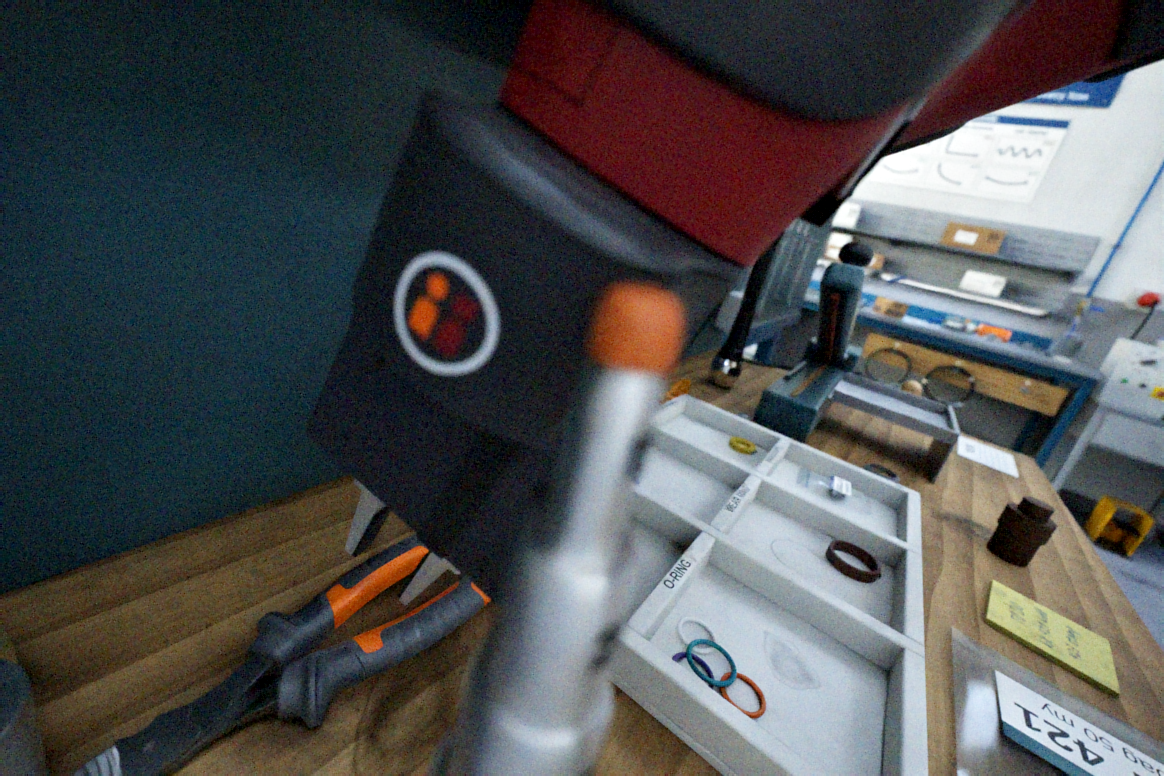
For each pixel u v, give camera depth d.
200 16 0.221
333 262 0.312
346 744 0.210
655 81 0.087
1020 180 2.967
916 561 0.390
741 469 0.482
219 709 0.202
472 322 0.087
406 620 0.245
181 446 0.279
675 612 0.315
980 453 0.783
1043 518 0.462
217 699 0.205
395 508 0.174
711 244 0.105
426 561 0.196
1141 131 2.662
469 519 0.162
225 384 0.286
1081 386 2.539
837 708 0.273
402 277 0.091
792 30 0.078
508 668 0.066
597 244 0.077
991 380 2.829
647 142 0.092
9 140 0.190
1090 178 2.799
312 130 0.274
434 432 0.158
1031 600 0.417
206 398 0.281
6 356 0.210
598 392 0.055
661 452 0.530
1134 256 2.741
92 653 0.223
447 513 0.162
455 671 0.252
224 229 0.258
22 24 0.182
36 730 0.159
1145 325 2.753
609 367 0.055
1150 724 0.319
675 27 0.080
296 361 0.316
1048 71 0.179
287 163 0.270
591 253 0.079
